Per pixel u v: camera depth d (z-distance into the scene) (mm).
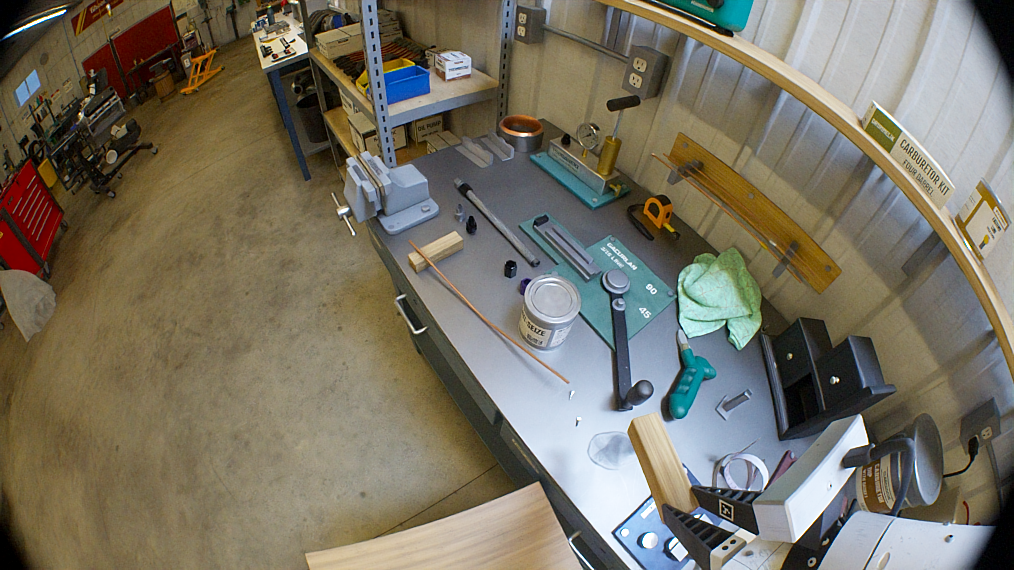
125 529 755
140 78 3926
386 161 1063
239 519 1006
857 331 480
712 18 388
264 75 3781
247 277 1737
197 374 1361
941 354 287
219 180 2287
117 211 2098
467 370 618
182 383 1316
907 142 210
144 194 2229
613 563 448
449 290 650
